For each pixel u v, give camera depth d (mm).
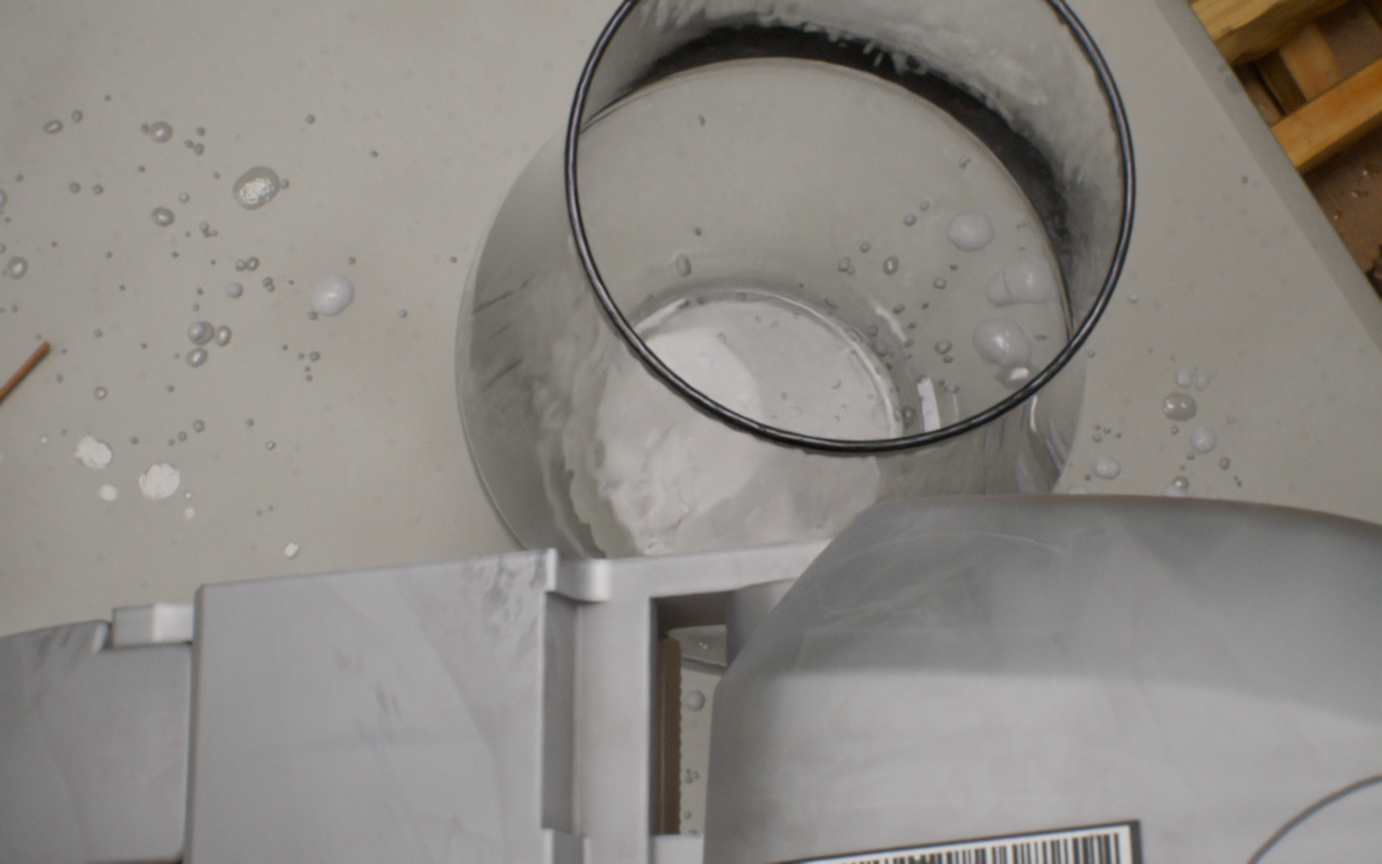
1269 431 532
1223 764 248
